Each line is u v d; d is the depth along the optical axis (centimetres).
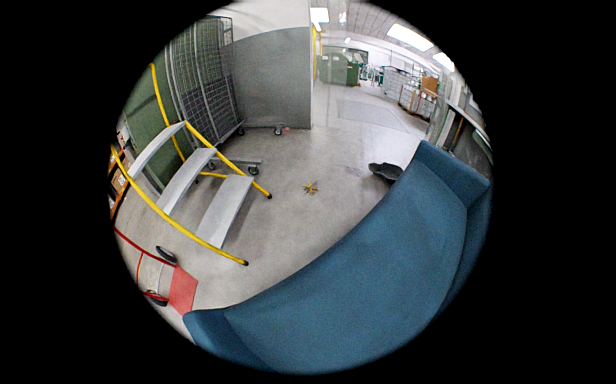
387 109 250.8
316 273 30.0
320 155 129.7
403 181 49.2
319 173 114.2
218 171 121.1
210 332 10.1
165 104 59.8
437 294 14.9
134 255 43.9
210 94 89.4
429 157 51.2
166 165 80.1
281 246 76.1
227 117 125.7
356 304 22.0
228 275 61.8
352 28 376.4
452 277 15.8
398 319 15.2
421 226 33.2
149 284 33.8
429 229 31.7
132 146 46.1
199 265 62.8
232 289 56.1
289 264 68.8
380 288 23.7
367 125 177.7
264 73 116.0
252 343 14.3
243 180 81.6
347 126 171.9
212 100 95.1
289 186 106.1
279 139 151.4
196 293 48.4
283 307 22.9
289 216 89.5
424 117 236.5
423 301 16.0
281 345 14.6
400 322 14.2
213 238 56.5
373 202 93.4
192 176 54.8
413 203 39.6
